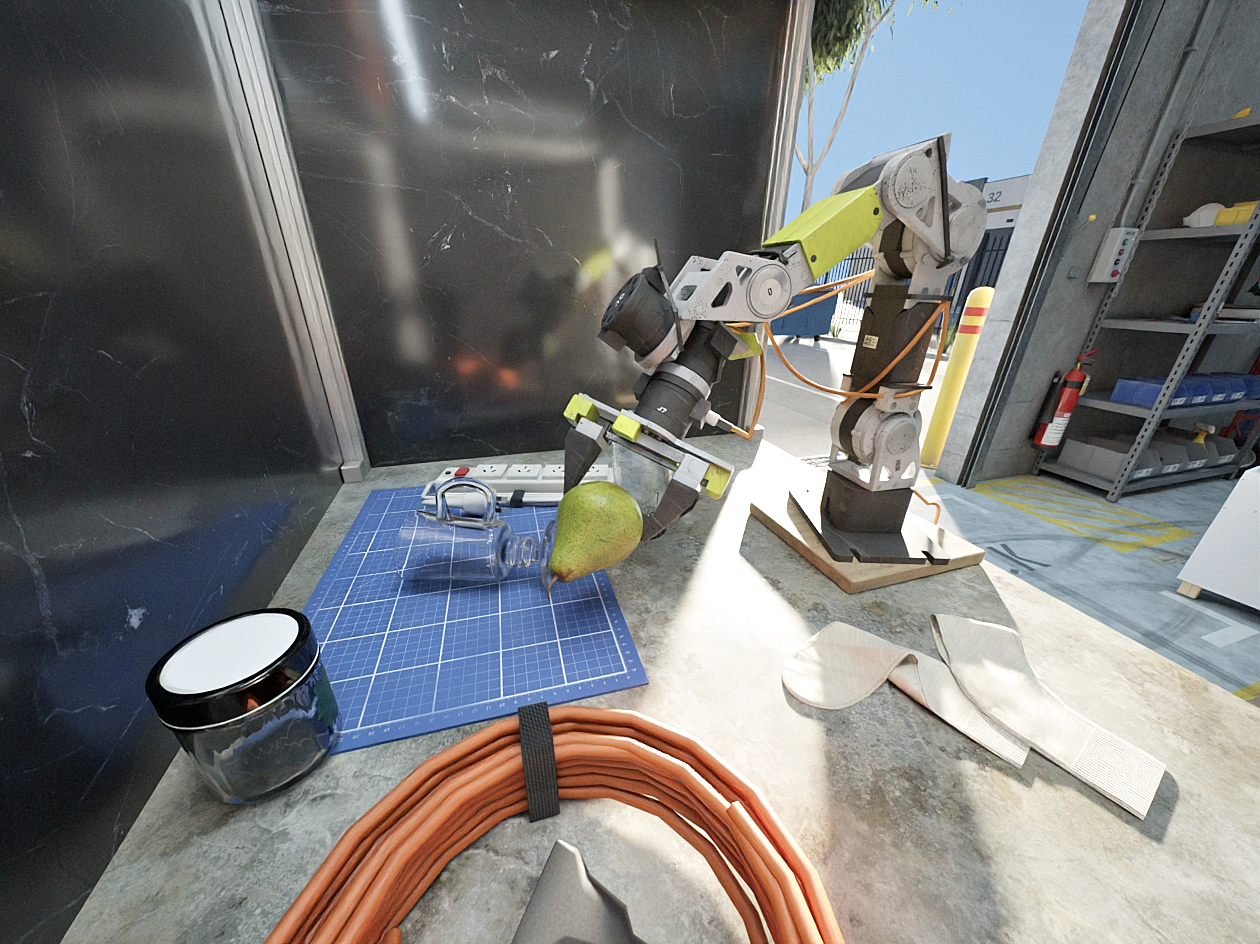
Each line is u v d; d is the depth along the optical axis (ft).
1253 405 8.479
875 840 0.856
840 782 0.955
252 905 0.754
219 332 1.359
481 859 0.819
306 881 0.785
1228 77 7.019
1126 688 1.193
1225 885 0.799
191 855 0.818
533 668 1.214
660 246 2.529
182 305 1.201
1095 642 1.347
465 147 2.080
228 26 1.648
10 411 0.732
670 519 1.253
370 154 1.985
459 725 1.059
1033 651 1.310
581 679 1.182
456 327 2.366
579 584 1.555
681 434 1.334
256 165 1.756
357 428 2.338
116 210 1.011
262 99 1.764
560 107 2.133
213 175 1.434
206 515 1.193
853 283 1.651
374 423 2.426
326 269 2.097
